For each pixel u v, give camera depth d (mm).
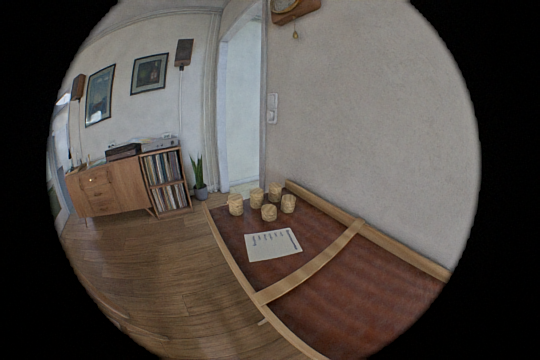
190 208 1534
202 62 1438
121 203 991
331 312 162
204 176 1953
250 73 1834
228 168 2121
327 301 194
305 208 549
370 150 369
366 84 322
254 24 1528
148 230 1127
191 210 1570
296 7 352
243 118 2013
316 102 513
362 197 412
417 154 226
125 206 1028
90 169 657
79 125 567
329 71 421
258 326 470
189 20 1039
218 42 1344
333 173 511
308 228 443
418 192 227
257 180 2432
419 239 197
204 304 583
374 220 369
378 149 343
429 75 114
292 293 232
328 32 349
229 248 364
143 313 274
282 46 572
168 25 914
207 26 1224
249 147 2206
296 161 676
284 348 284
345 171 464
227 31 1094
